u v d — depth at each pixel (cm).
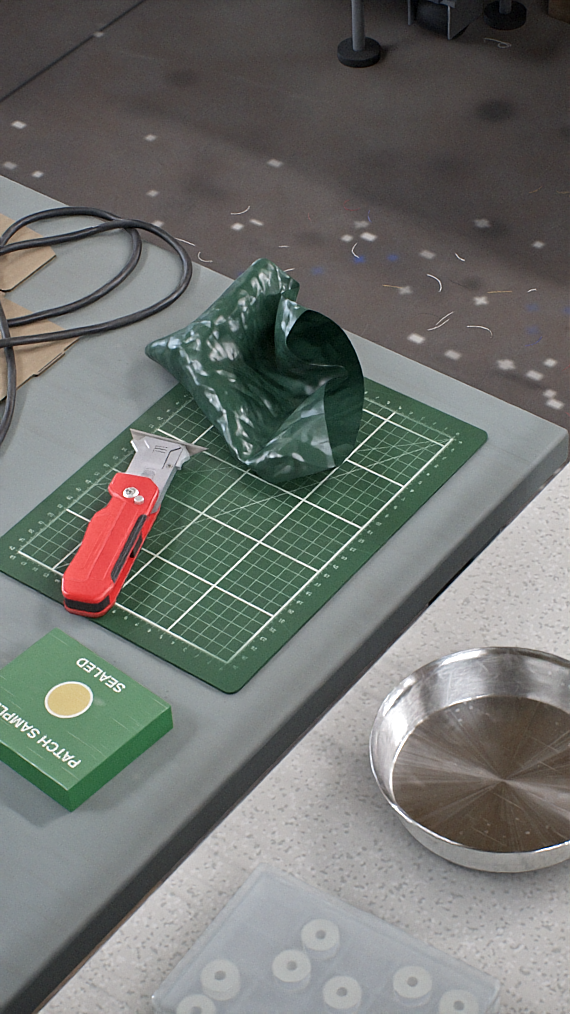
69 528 161.8
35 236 185.8
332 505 162.4
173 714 149.6
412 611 158.0
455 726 135.8
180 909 128.7
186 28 350.9
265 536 160.5
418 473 164.4
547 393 288.4
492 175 321.3
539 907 127.9
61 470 166.5
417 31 347.8
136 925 128.0
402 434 167.4
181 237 313.9
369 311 301.2
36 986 136.2
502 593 145.0
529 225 312.9
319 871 130.2
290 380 171.4
